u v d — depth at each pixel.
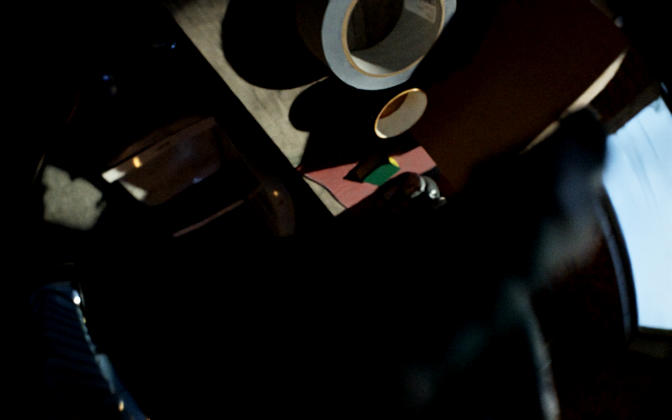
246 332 7.098
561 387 0.617
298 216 2.932
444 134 0.232
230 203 0.884
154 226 1.326
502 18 0.101
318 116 0.198
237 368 5.461
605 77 0.059
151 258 1.622
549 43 0.080
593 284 0.603
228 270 2.474
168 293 2.579
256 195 0.712
